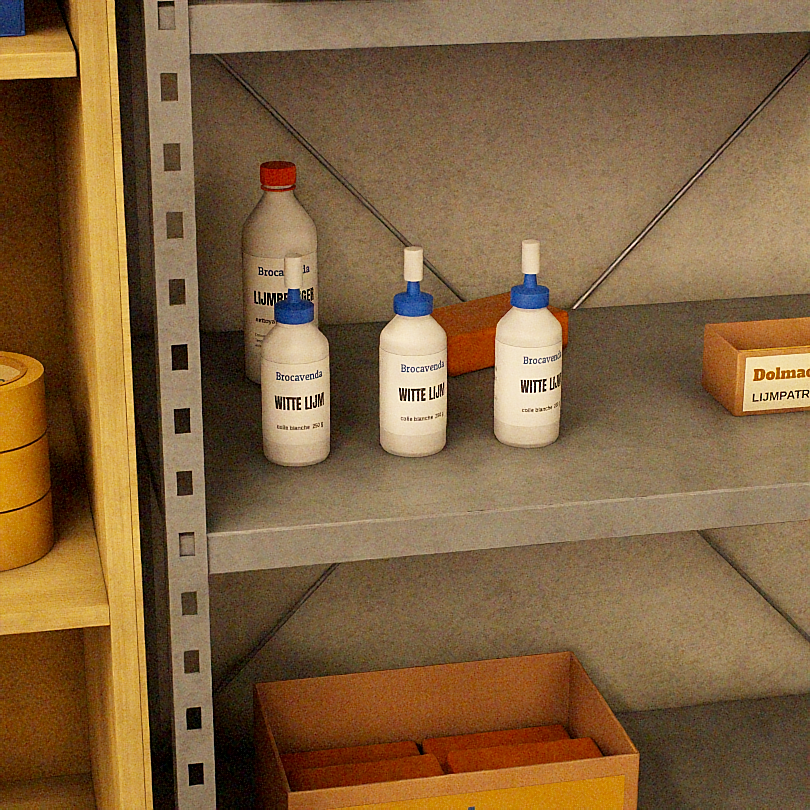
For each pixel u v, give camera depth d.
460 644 2.203
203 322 2.015
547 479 1.633
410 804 1.814
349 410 1.785
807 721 2.233
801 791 2.093
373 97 1.975
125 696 1.557
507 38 1.449
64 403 1.947
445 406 1.683
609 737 1.930
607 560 2.208
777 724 2.227
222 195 1.975
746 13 1.482
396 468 1.655
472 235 2.046
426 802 1.817
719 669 2.288
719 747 2.179
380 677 2.005
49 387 1.977
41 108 1.883
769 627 2.283
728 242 2.111
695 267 2.112
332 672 2.180
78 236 1.577
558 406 1.702
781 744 2.185
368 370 1.887
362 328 2.008
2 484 1.559
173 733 1.598
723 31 1.483
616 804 1.863
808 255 2.136
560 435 1.727
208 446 1.701
